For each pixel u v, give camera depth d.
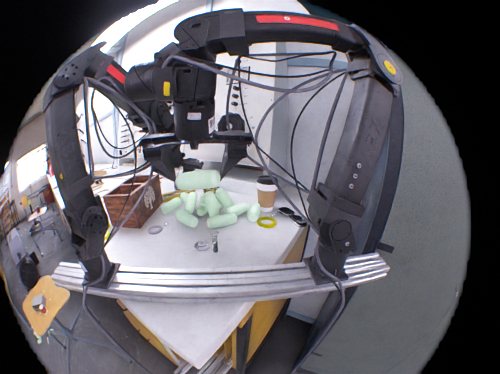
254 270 0.333
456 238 0.201
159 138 0.254
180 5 0.498
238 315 0.291
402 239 0.334
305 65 0.539
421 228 0.289
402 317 0.383
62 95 0.122
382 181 0.333
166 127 0.359
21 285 1.032
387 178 0.311
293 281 0.311
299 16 0.098
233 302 0.302
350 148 0.198
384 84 0.137
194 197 0.603
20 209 2.673
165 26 0.689
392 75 0.107
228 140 0.267
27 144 2.235
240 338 0.460
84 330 0.958
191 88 0.173
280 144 0.693
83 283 0.269
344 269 0.297
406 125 0.226
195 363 0.213
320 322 0.745
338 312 0.257
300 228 0.533
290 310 1.221
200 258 0.408
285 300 0.917
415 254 0.317
